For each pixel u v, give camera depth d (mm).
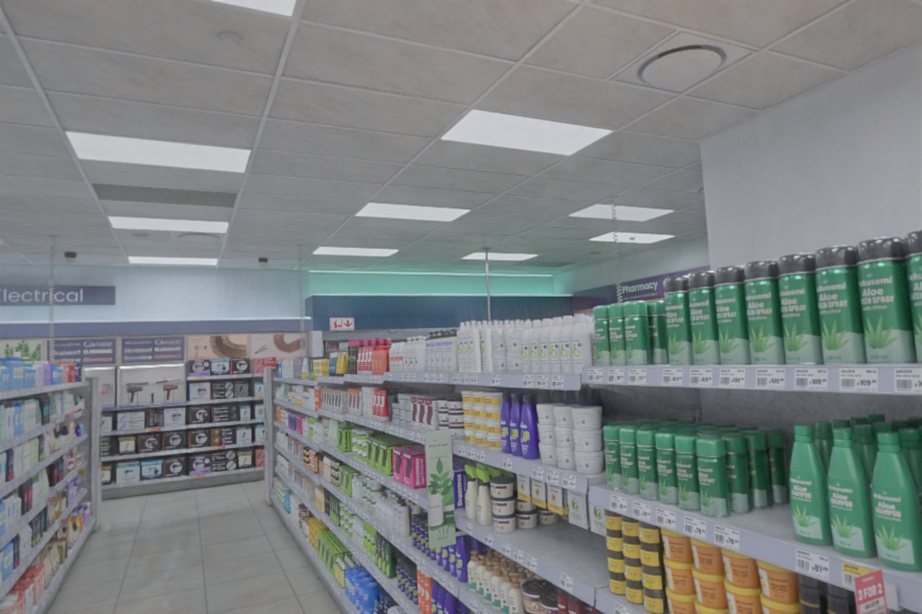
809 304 1073
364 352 3732
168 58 3049
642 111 4025
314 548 4862
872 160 3472
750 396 1624
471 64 3262
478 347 2312
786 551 1073
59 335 8012
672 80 3486
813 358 1064
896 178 3355
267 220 6558
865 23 3032
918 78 3253
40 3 2553
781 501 1334
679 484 1335
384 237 7773
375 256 9152
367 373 3648
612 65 3352
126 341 8678
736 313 1206
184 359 8974
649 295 9753
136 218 6183
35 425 4255
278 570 4929
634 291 10077
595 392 2078
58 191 5173
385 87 3494
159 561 5307
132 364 8673
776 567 1121
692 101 3898
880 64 3430
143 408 8740
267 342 9521
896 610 931
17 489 4216
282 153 4503
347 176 5137
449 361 2488
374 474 3401
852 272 1010
